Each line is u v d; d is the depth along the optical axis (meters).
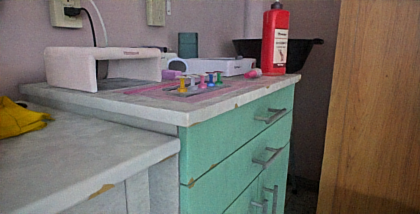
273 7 0.813
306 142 1.600
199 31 1.247
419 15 0.771
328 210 1.020
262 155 0.699
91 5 0.762
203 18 1.261
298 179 1.667
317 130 1.550
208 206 0.470
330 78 1.459
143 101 0.427
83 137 0.370
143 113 0.400
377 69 0.853
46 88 0.558
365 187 0.939
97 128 0.412
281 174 0.908
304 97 1.556
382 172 0.901
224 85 0.570
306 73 1.524
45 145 0.338
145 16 0.945
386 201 0.911
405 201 0.880
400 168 0.870
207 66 0.819
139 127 0.434
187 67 0.839
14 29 0.606
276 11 0.788
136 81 0.657
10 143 0.344
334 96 0.932
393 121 0.856
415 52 0.792
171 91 0.486
